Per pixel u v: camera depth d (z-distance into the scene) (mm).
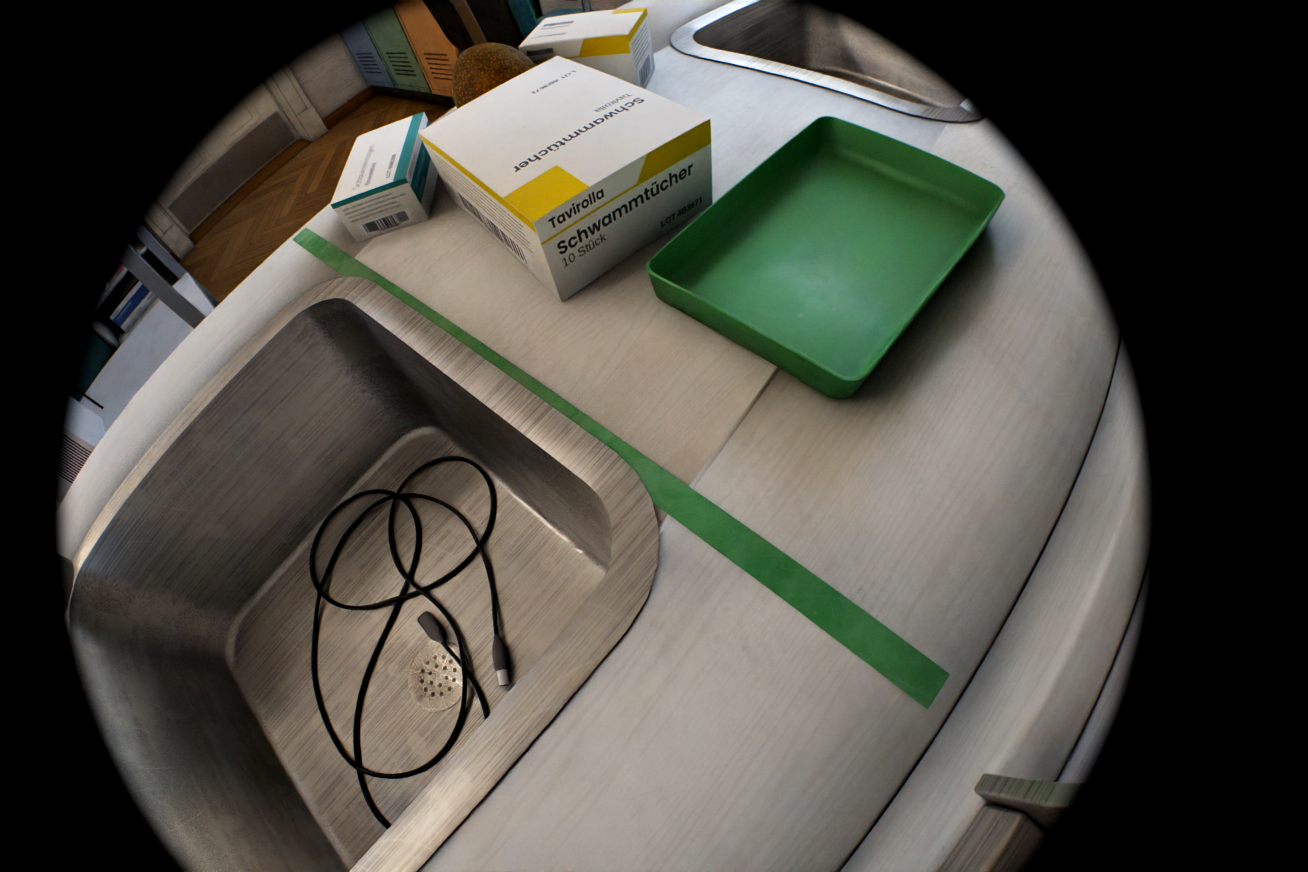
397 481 492
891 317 253
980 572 199
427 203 374
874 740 184
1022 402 223
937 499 214
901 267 265
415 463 496
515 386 287
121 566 350
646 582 226
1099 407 212
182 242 2315
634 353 280
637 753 201
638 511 241
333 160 2351
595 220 274
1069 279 243
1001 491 209
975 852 94
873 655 196
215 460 375
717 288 284
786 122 340
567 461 260
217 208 2516
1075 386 219
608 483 250
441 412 434
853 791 179
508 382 289
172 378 377
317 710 416
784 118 343
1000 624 189
